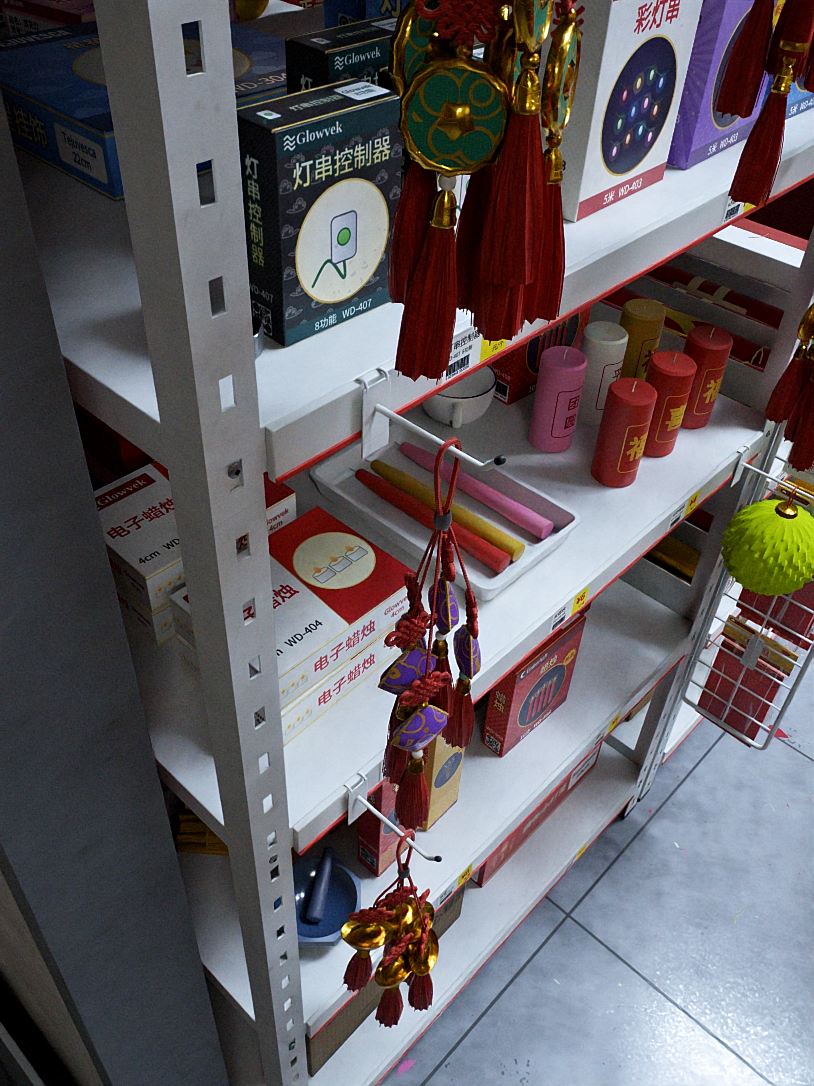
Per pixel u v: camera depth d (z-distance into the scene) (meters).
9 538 0.451
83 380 0.524
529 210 0.389
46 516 0.461
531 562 0.937
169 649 0.870
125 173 0.390
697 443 1.142
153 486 0.901
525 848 1.576
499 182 0.389
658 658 1.391
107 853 0.642
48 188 0.694
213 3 0.347
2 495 0.436
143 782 0.632
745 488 1.240
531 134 0.373
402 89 0.379
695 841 1.733
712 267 1.630
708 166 0.777
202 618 0.560
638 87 0.658
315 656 0.764
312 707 0.799
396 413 0.555
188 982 0.833
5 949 0.972
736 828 1.756
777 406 0.994
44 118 0.694
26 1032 1.444
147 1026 0.815
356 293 0.561
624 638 1.418
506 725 1.205
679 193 0.733
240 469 0.482
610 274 0.669
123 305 0.571
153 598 0.832
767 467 1.239
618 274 0.677
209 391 0.442
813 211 1.039
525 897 1.512
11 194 0.370
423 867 1.132
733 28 0.713
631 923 1.613
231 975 1.030
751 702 1.483
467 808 1.194
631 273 0.692
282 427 0.488
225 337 0.433
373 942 0.825
